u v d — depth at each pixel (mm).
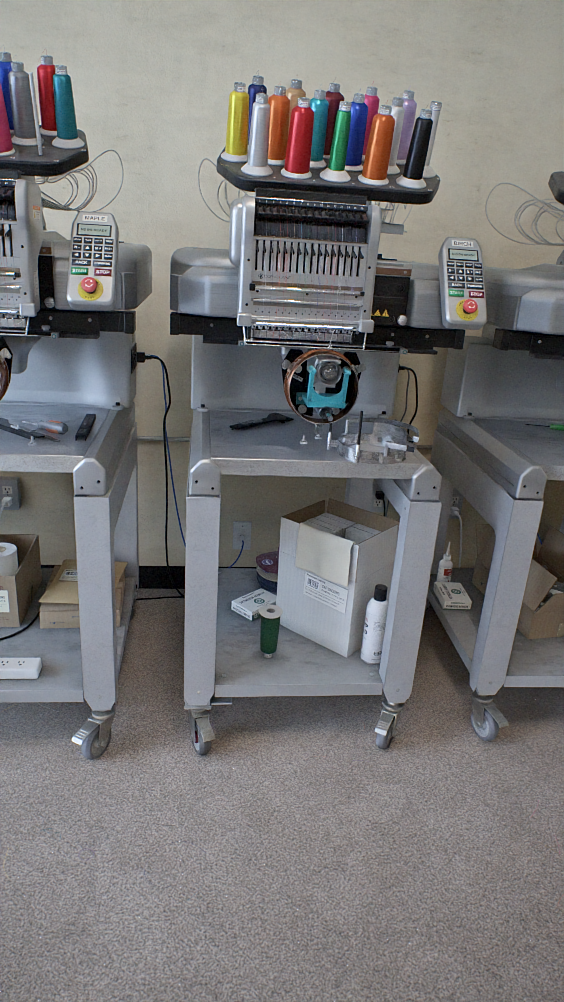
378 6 2045
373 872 1512
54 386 1961
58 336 1485
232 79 2077
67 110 1390
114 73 2039
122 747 1836
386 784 1768
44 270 1450
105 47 2012
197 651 1732
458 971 1308
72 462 1521
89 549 1583
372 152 1424
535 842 1616
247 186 1425
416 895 1462
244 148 1479
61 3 1960
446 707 2088
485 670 1884
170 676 2150
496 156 2235
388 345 1609
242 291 1392
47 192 2138
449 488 2370
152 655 2252
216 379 1988
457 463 2115
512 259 2363
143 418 2435
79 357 1935
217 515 1601
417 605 1750
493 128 2203
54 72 1414
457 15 2074
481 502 1911
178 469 2518
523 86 2166
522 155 2242
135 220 2195
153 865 1493
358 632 1956
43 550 2579
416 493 1637
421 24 2074
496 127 2203
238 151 1477
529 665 1957
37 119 1338
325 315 1433
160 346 2349
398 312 1570
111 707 1750
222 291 1483
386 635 1821
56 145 1427
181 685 2110
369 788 1751
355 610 1904
